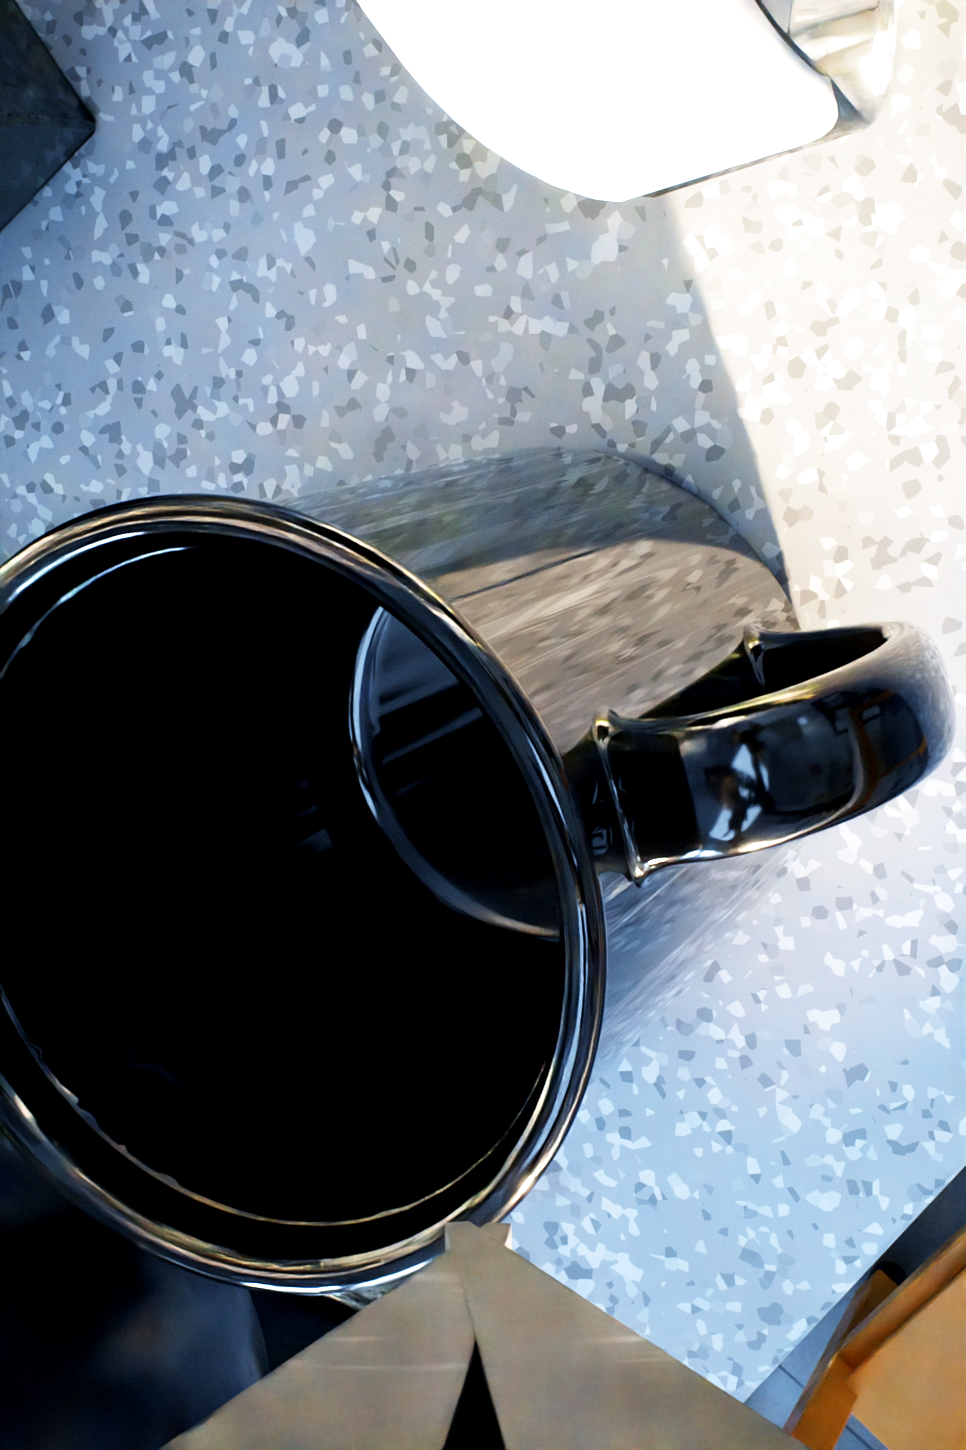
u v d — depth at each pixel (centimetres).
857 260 26.4
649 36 13.4
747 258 27.0
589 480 26.0
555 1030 19.5
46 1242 25.1
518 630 20.5
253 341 30.5
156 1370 25.0
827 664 24.4
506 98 14.1
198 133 30.2
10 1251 24.7
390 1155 23.2
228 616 26.2
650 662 22.5
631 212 27.6
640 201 27.5
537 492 24.6
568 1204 31.4
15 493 33.1
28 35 30.7
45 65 30.6
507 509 23.4
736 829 19.9
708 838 20.0
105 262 31.4
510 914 30.0
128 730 25.3
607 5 13.2
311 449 30.5
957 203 25.7
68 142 30.7
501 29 13.4
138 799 25.8
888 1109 28.7
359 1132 24.0
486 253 28.6
